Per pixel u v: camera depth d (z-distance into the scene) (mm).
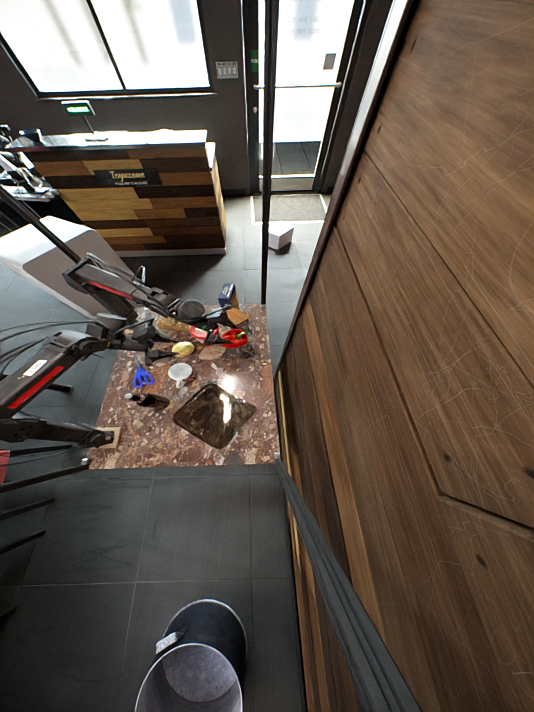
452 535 148
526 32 100
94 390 1678
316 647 642
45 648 1038
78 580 1153
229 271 2315
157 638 1048
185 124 2332
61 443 1492
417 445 183
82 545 1223
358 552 315
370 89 206
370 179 235
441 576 164
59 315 2054
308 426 598
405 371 195
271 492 1332
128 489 1352
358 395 284
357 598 146
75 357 474
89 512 1298
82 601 1114
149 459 727
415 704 91
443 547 160
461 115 132
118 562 1186
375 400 244
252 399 823
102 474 1396
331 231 349
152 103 2173
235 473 1386
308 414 591
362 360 269
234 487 1348
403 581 213
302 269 2313
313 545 210
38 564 1187
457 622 152
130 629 1064
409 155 176
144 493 1340
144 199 1826
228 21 1740
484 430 129
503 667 120
